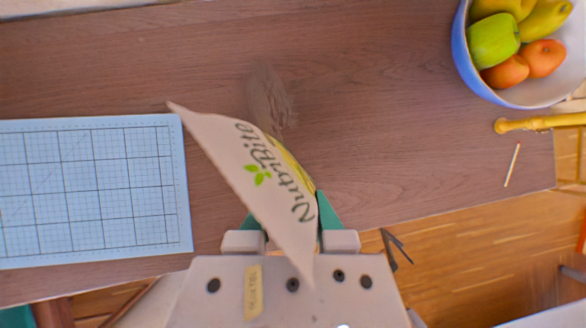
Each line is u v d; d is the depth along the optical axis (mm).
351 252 107
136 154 324
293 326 73
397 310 78
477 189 397
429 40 368
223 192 345
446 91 377
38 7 297
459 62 307
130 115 319
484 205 1362
